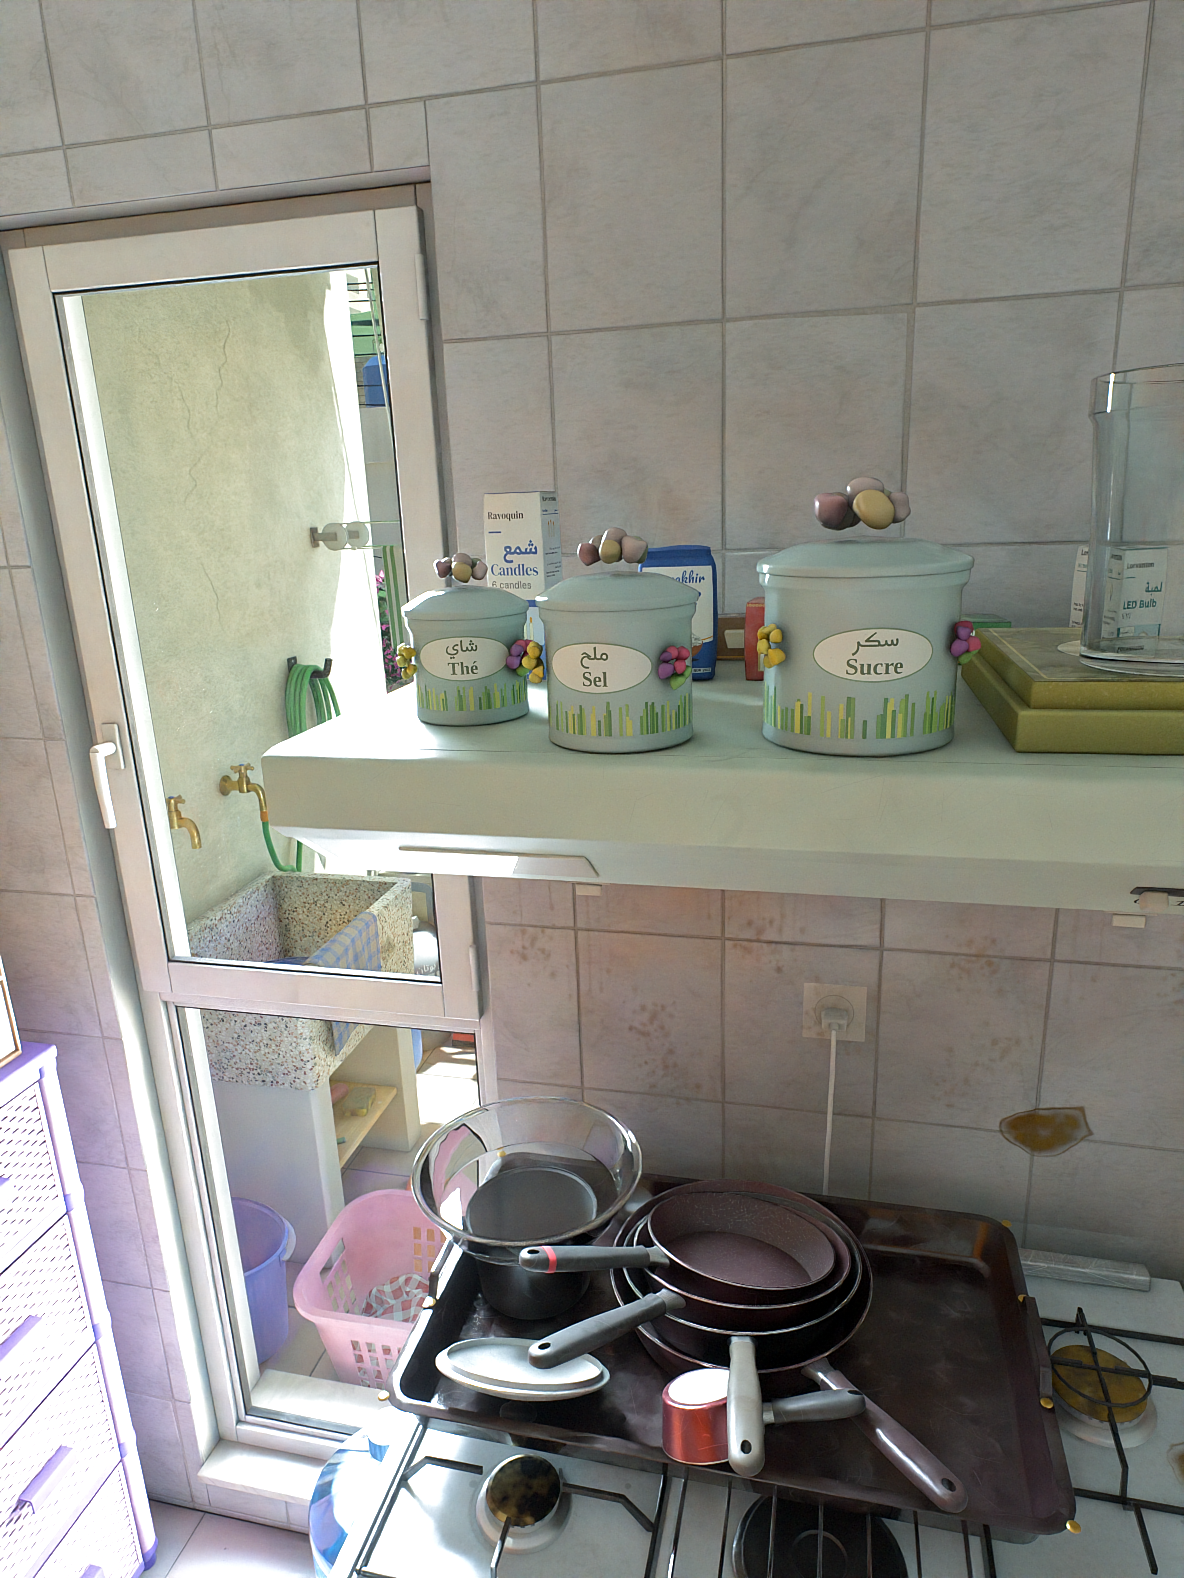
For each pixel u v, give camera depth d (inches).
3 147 48.93
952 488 43.45
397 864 34.96
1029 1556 37.20
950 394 42.44
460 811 29.78
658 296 43.99
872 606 26.42
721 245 42.86
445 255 45.57
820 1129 53.90
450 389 47.24
